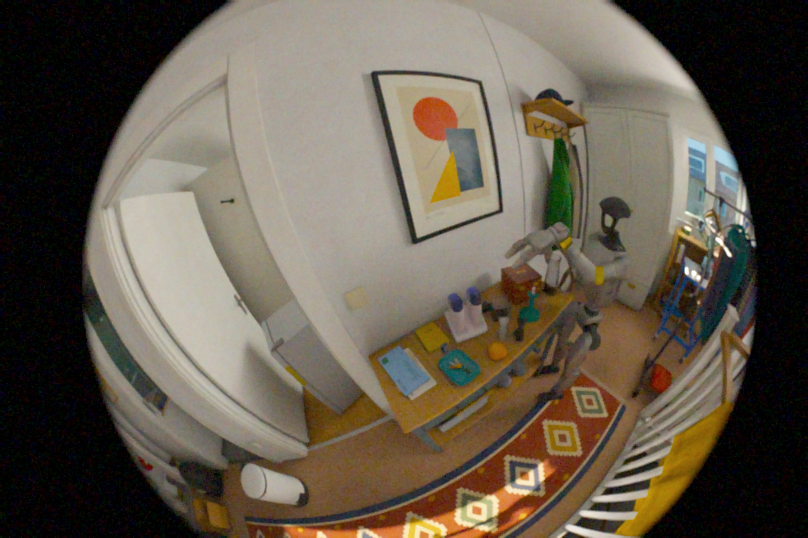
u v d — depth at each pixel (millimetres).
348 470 866
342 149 473
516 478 649
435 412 541
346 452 993
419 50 378
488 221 860
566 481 485
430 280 831
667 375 481
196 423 635
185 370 377
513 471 697
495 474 718
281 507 470
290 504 498
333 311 656
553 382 1122
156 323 273
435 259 800
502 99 613
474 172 707
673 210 674
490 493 616
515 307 853
